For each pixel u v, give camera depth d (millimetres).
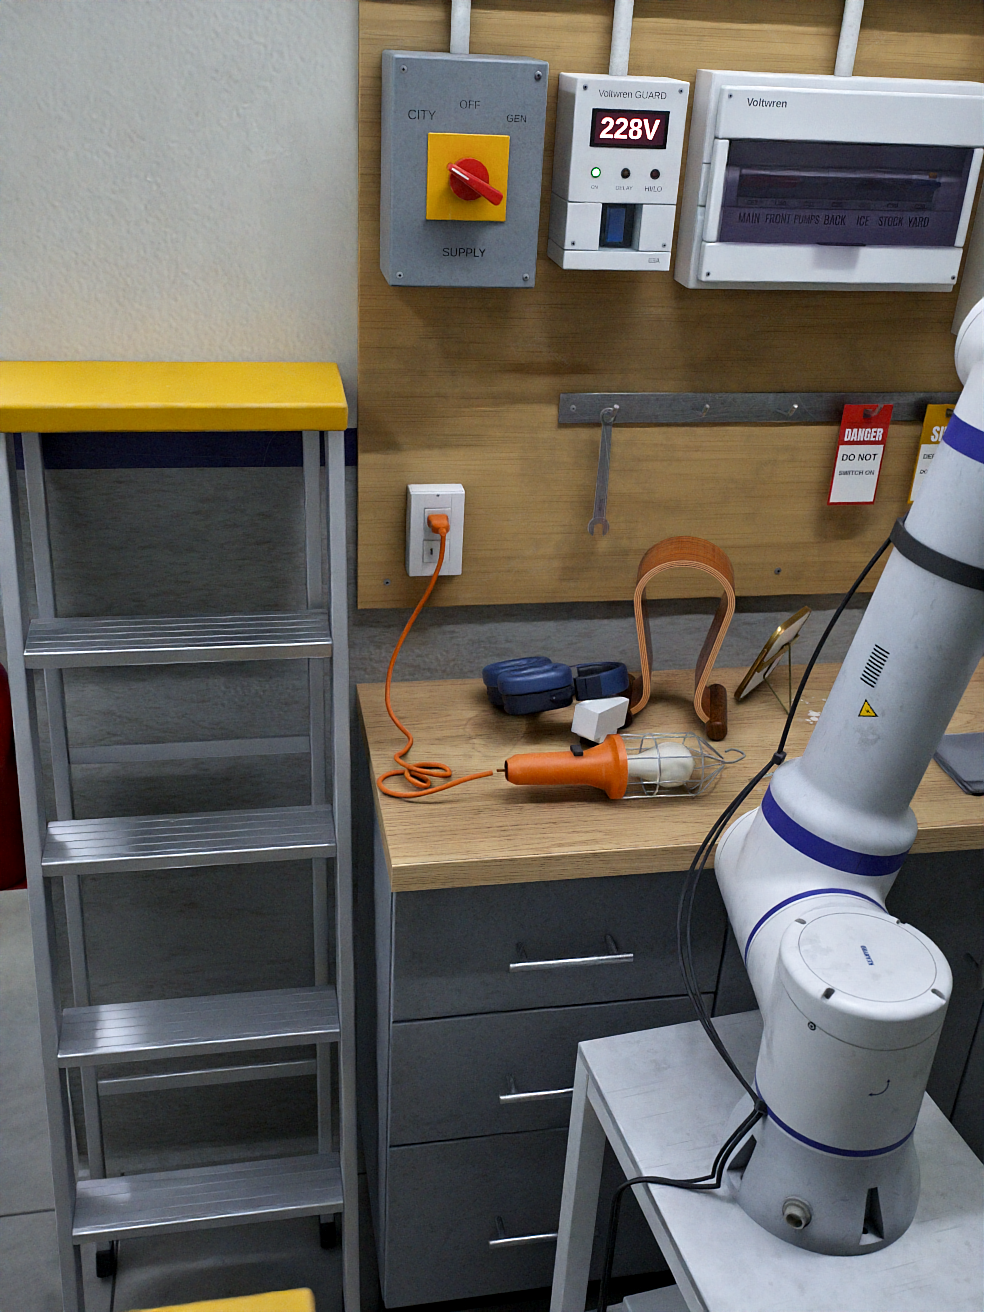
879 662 1252
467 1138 1701
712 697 1783
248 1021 1726
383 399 1634
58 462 1607
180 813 1870
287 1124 2184
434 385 1638
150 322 1552
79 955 1780
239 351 1587
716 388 1711
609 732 1700
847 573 1879
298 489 1681
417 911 1512
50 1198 2082
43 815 1624
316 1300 1945
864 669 1267
